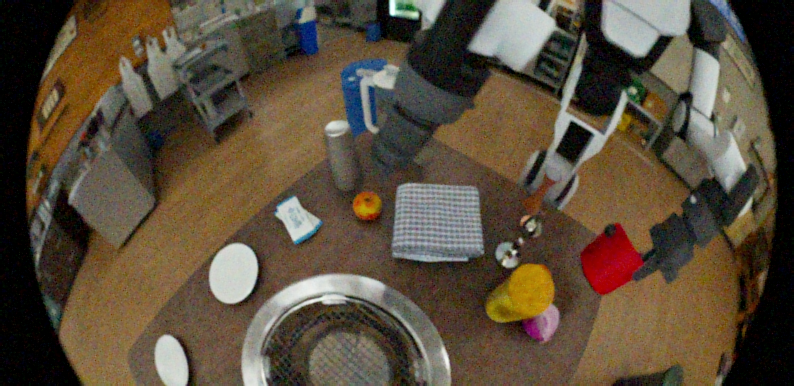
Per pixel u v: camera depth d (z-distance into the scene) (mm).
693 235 135
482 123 1950
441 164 617
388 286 416
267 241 465
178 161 1668
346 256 454
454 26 135
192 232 1206
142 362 188
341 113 2013
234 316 349
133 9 686
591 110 469
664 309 766
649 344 654
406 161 280
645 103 1684
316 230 489
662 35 178
